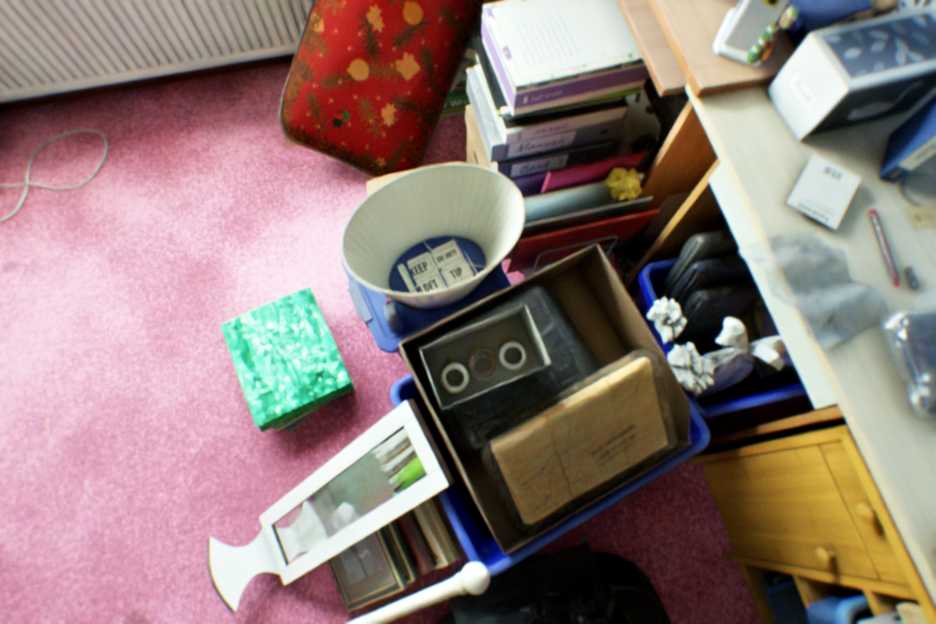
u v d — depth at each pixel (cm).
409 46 151.2
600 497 98.1
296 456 141.9
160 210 168.4
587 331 109.5
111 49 160.7
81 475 139.6
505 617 110.7
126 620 128.1
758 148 89.7
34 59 158.6
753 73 92.3
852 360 76.6
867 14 97.6
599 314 110.5
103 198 169.7
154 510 136.9
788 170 88.2
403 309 124.8
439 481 96.7
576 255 99.6
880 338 77.9
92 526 135.4
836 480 90.0
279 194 171.0
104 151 176.1
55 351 151.5
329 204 169.7
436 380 93.4
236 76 187.8
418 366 105.1
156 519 136.2
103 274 160.3
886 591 84.3
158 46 163.4
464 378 91.1
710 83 91.4
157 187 171.3
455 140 179.3
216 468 140.6
